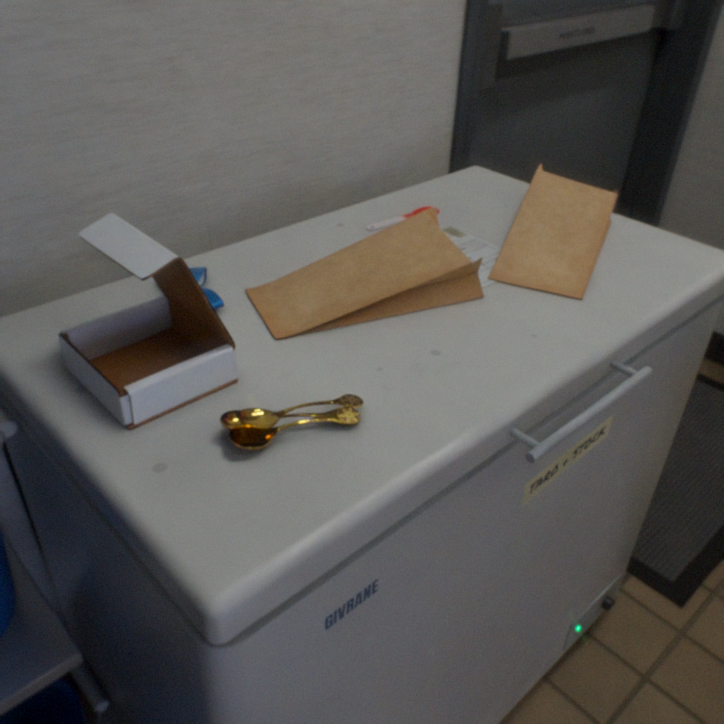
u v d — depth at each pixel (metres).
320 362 0.804
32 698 1.138
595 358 0.839
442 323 0.883
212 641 0.555
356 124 1.240
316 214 1.267
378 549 0.675
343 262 0.939
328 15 1.103
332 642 0.693
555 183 1.120
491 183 1.297
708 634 1.507
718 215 2.195
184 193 1.064
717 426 2.077
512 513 0.876
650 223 2.280
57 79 0.874
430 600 0.817
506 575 0.962
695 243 1.105
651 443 1.172
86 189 0.958
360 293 0.886
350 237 1.084
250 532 0.594
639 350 0.923
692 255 1.069
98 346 0.786
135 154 0.984
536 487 0.893
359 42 1.167
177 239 1.091
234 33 1.007
